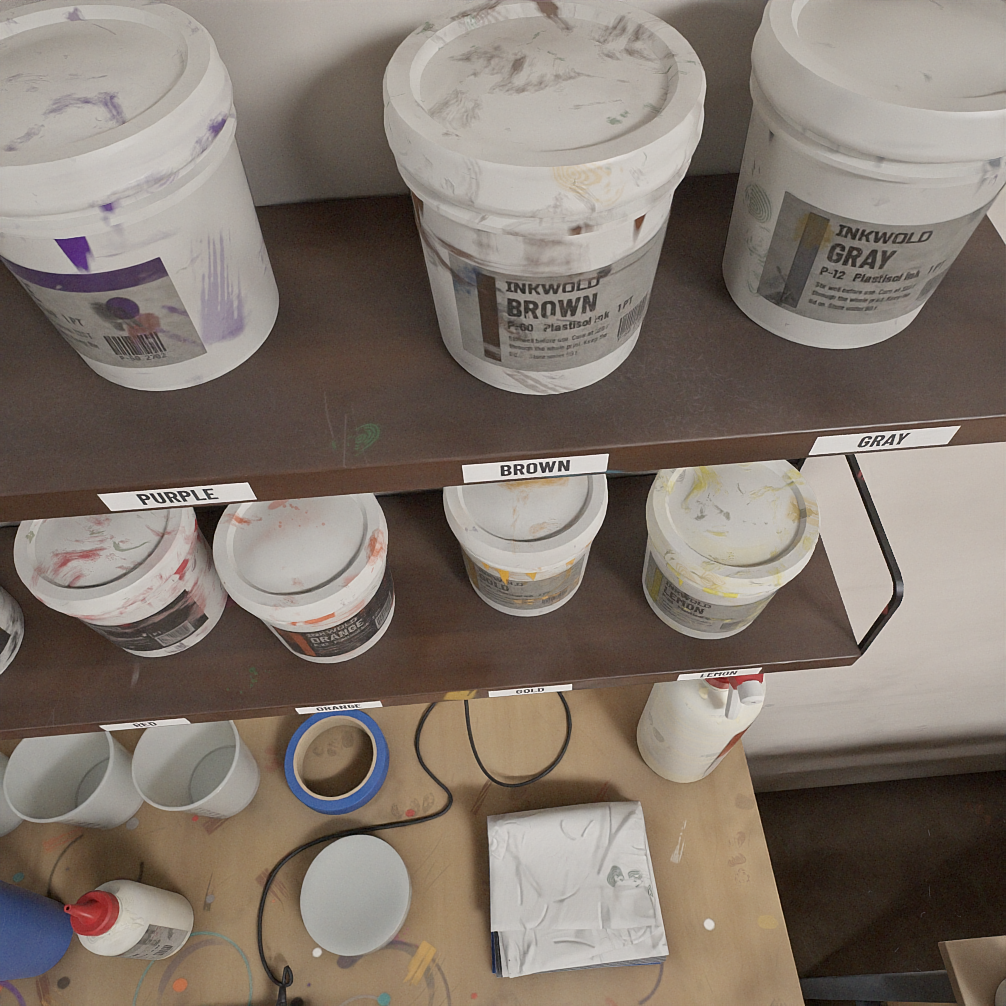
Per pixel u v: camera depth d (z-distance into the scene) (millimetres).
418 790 777
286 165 336
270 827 761
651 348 298
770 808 1607
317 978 693
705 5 295
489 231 219
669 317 306
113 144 209
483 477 282
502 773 784
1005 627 902
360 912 720
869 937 1481
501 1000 682
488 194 208
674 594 457
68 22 249
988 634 918
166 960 703
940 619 863
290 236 336
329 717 794
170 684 485
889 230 245
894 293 269
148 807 773
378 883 733
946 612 847
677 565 422
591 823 716
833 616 500
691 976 689
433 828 758
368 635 476
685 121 210
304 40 294
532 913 698
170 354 274
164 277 248
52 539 432
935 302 308
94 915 588
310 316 310
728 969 691
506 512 434
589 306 248
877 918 1498
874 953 1467
